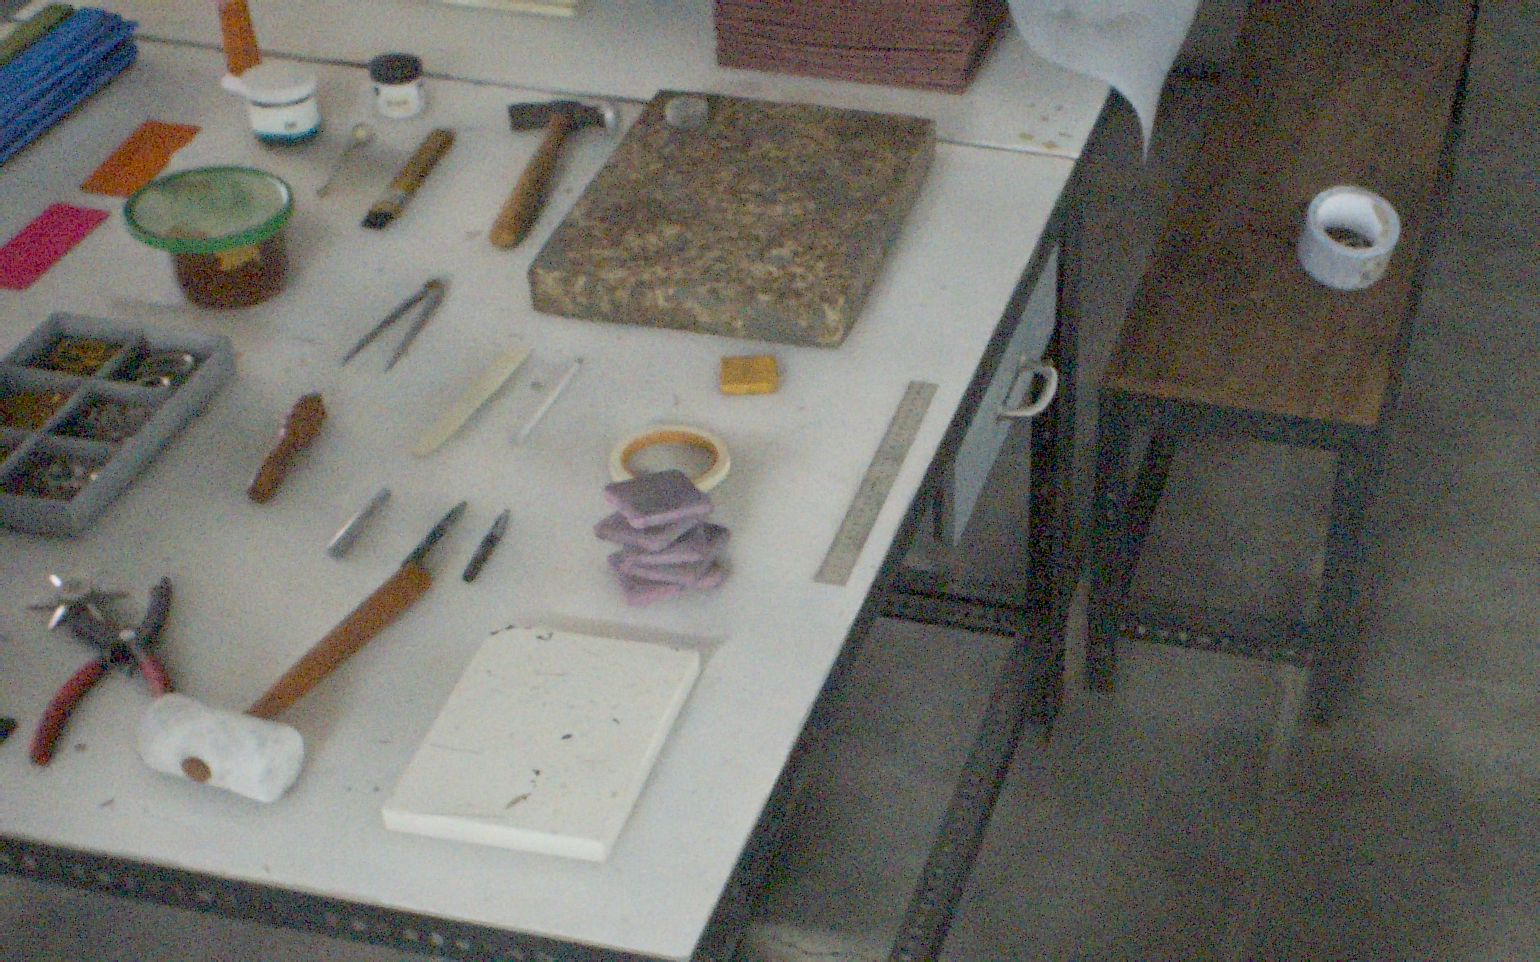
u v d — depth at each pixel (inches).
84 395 78.84
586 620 71.62
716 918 62.90
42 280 86.45
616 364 82.82
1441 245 152.69
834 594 72.85
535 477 77.40
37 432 76.65
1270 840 109.17
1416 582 124.70
